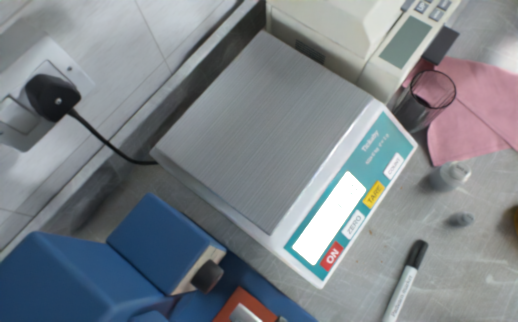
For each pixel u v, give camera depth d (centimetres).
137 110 54.3
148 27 45.5
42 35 30.5
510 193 53.9
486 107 58.6
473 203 53.6
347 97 48.5
